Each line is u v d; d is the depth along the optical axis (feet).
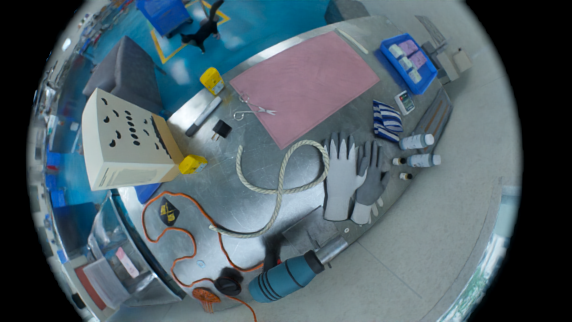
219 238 1.242
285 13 3.950
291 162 1.289
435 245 0.530
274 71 1.315
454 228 0.458
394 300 0.457
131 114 0.773
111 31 4.175
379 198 1.271
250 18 3.937
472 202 0.399
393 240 0.932
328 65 1.320
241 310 1.161
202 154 1.291
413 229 0.836
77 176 3.708
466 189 0.523
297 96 1.306
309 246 1.243
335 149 1.232
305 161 1.290
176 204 1.274
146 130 0.898
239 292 1.142
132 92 1.766
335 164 1.212
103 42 4.132
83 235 1.910
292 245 1.245
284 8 3.965
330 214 1.196
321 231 1.248
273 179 1.284
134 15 4.154
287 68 1.317
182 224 1.267
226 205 1.276
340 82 1.313
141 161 0.699
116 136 0.551
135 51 1.937
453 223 0.494
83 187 3.690
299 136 1.293
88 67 3.162
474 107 0.713
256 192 1.280
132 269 1.169
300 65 1.319
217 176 1.285
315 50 1.327
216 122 1.227
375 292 0.627
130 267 1.169
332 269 1.156
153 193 1.277
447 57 1.058
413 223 0.885
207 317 1.162
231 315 1.113
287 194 1.280
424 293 0.322
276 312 0.958
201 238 1.263
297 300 1.006
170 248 1.255
